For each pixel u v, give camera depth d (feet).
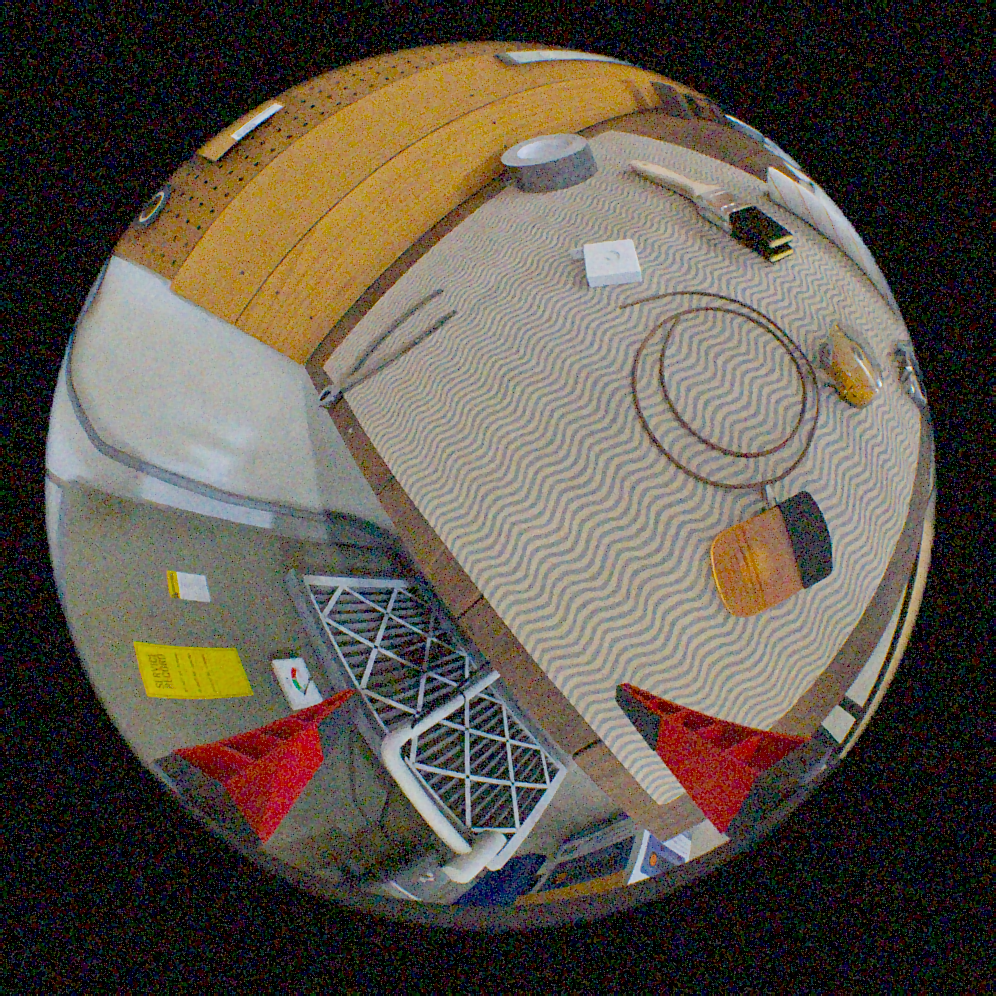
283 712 1.162
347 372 1.273
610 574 0.750
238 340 1.260
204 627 1.145
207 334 1.121
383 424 1.157
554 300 0.983
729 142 0.785
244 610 1.434
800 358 0.624
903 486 0.390
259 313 1.190
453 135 1.019
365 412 1.213
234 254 0.914
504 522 0.889
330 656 1.567
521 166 1.027
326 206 1.022
